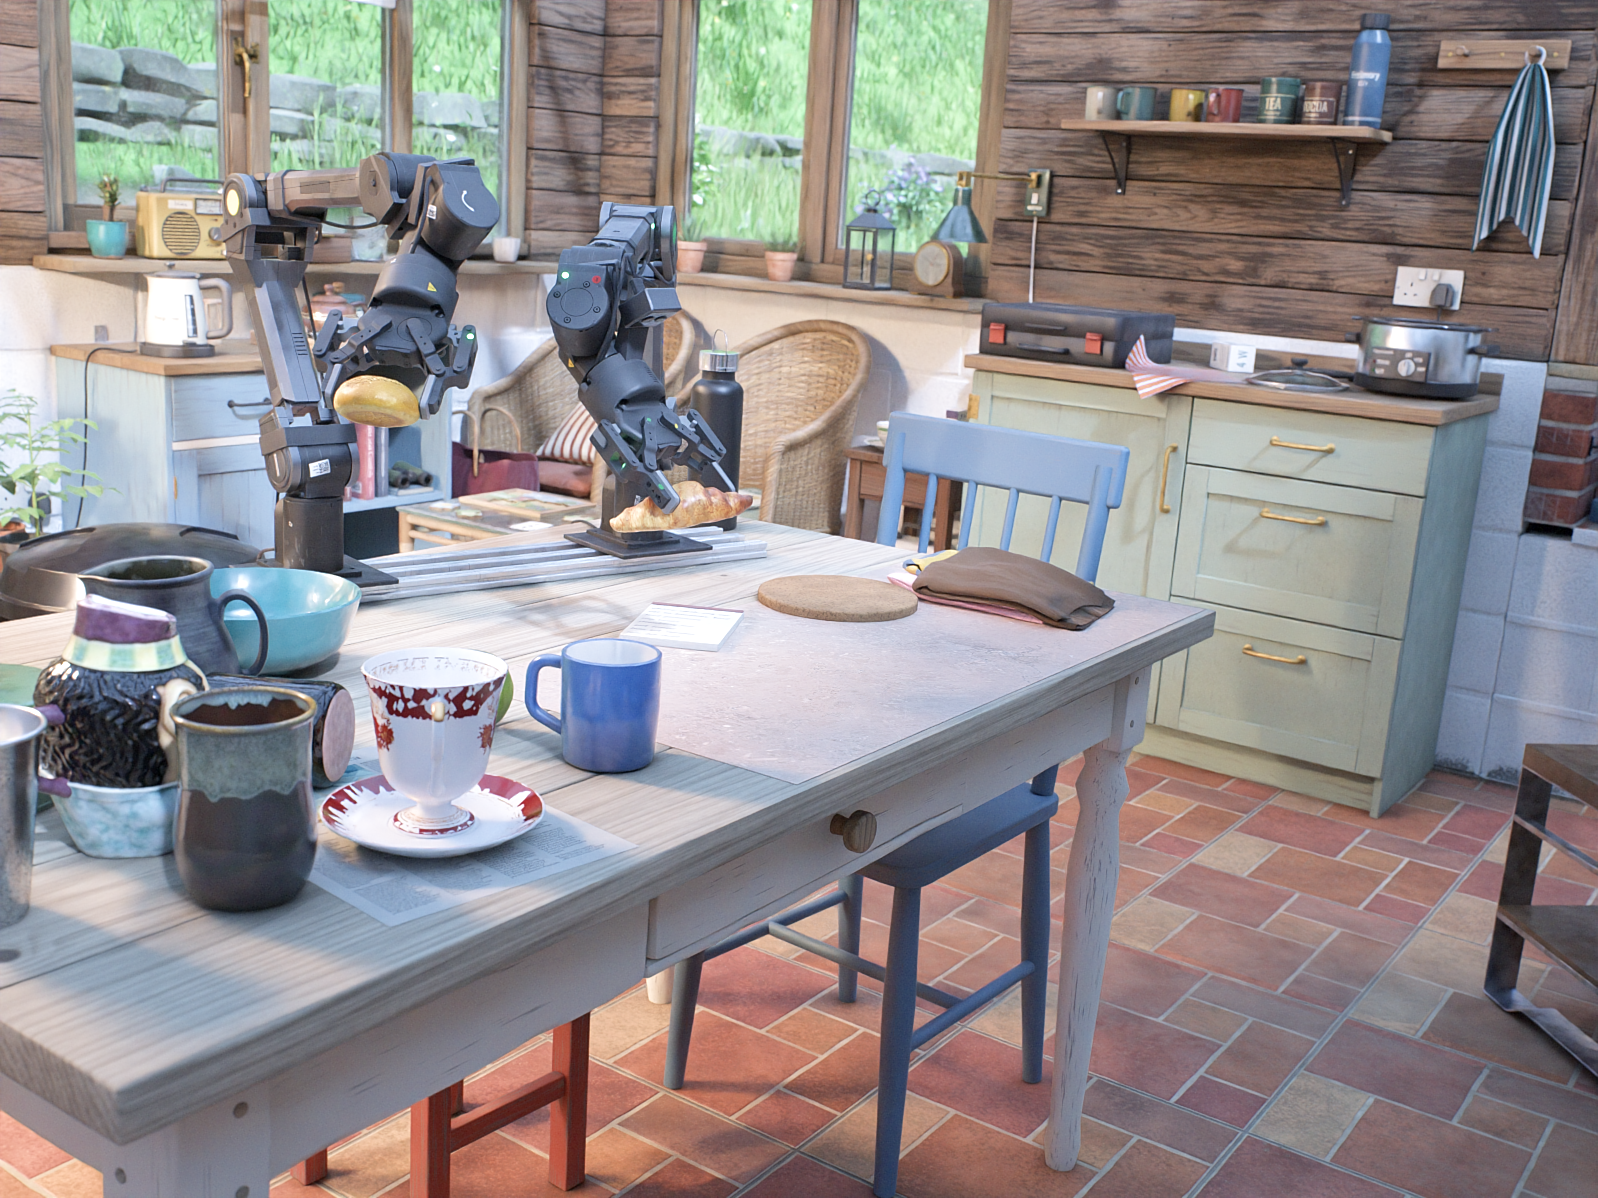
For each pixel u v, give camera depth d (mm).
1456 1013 2676
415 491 4223
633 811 1245
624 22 4990
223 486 3724
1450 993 2749
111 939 987
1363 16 3656
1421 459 3364
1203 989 2704
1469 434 3592
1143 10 4054
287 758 1017
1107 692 1960
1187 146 4044
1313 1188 2158
